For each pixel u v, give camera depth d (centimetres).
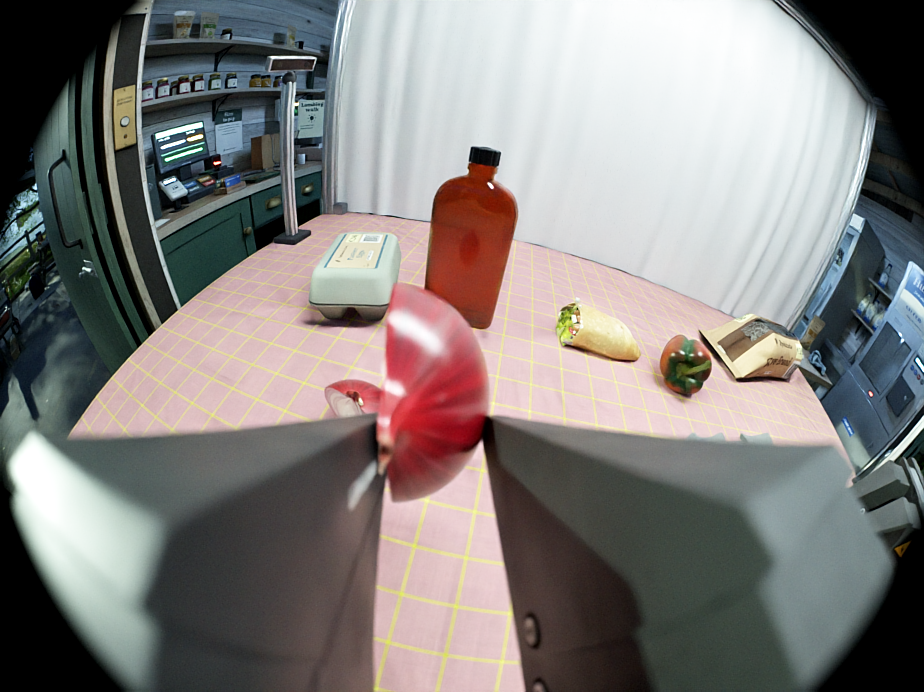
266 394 25.0
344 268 31.0
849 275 92.8
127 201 28.8
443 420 8.0
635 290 58.2
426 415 7.8
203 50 45.7
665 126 41.6
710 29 20.6
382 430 6.4
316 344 31.3
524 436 5.7
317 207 142.8
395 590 15.4
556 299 47.5
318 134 139.7
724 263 56.6
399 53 40.5
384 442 6.4
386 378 7.4
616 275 62.3
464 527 19.8
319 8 90.0
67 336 93.4
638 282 62.5
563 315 41.4
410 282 44.1
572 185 55.5
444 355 8.2
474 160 25.3
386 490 21.0
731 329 44.5
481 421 9.1
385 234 39.8
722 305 64.2
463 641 13.3
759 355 38.1
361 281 30.8
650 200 53.5
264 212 99.8
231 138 101.3
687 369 31.4
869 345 71.0
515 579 5.3
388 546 17.7
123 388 19.2
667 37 26.7
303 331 32.4
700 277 61.0
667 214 54.4
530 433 5.3
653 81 35.3
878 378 67.0
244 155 118.1
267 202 99.0
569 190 56.4
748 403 36.1
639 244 60.5
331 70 40.6
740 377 39.1
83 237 19.3
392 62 41.9
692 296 64.9
